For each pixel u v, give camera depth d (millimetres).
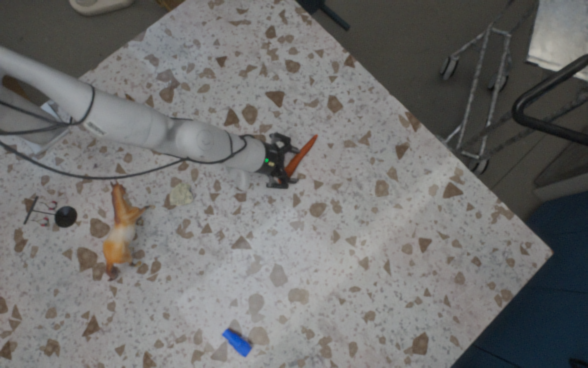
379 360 806
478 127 1916
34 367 790
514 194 1839
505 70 1843
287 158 906
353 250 859
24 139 892
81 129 913
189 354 802
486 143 1646
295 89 948
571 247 1208
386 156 912
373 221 875
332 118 932
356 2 2073
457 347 815
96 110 463
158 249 851
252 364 799
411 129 929
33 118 820
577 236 1236
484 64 2000
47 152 898
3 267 835
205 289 833
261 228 866
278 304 828
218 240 858
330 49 976
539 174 1865
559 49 996
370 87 953
